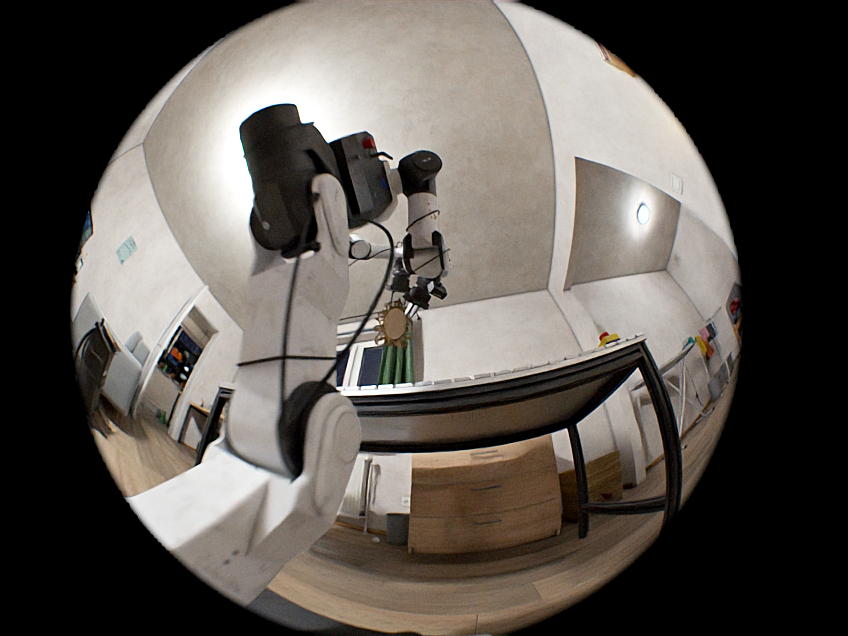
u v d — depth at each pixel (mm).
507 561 388
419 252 584
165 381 2173
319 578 253
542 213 1711
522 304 2352
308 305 261
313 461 159
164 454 576
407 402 504
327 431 188
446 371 2049
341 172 388
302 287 245
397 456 1560
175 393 2362
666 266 1626
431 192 540
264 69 543
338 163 363
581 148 836
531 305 2297
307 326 254
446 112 1147
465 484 928
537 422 772
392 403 512
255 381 204
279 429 154
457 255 2176
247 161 199
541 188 1525
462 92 980
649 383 282
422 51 669
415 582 321
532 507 681
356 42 548
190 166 1097
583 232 1752
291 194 242
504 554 478
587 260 1997
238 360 3080
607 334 469
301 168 239
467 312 2527
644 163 339
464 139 1318
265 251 314
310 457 159
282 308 234
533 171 1421
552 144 1166
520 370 453
